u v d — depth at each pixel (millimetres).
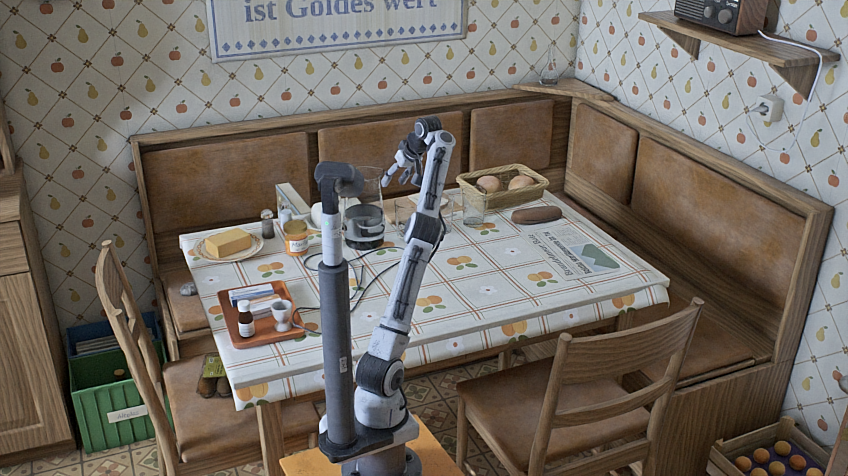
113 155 2612
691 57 2571
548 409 1761
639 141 2858
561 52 3131
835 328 2227
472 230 2352
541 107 3129
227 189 2756
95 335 2818
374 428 1565
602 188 3056
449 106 3008
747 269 2422
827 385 2288
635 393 1851
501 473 2519
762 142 2358
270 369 1747
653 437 2015
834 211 2163
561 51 3130
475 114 3028
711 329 2422
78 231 2672
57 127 2504
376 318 1929
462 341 1899
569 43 3128
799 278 2221
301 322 1876
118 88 2529
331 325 1385
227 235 2208
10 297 2244
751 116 2380
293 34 2676
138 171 2582
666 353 1801
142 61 2523
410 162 1816
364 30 2769
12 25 2330
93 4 2395
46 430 2466
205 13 2538
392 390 1540
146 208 2646
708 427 2351
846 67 2046
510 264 2172
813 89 2062
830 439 2310
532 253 2229
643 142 2779
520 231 2349
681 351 1857
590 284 2071
